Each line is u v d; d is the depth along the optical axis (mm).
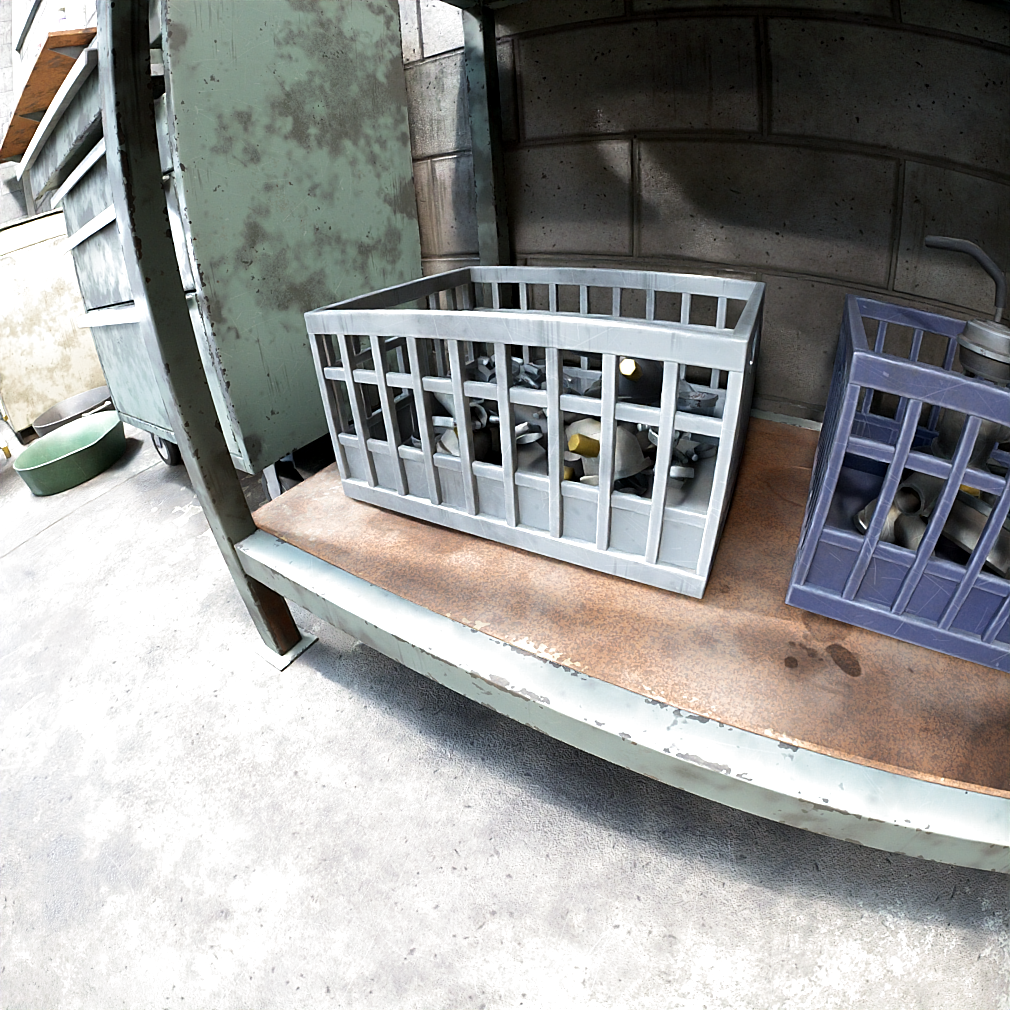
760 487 542
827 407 525
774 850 359
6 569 780
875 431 509
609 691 333
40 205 2139
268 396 707
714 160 607
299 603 475
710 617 383
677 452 553
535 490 434
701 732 296
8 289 1236
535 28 612
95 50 334
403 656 403
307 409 778
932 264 507
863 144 481
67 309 1480
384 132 736
